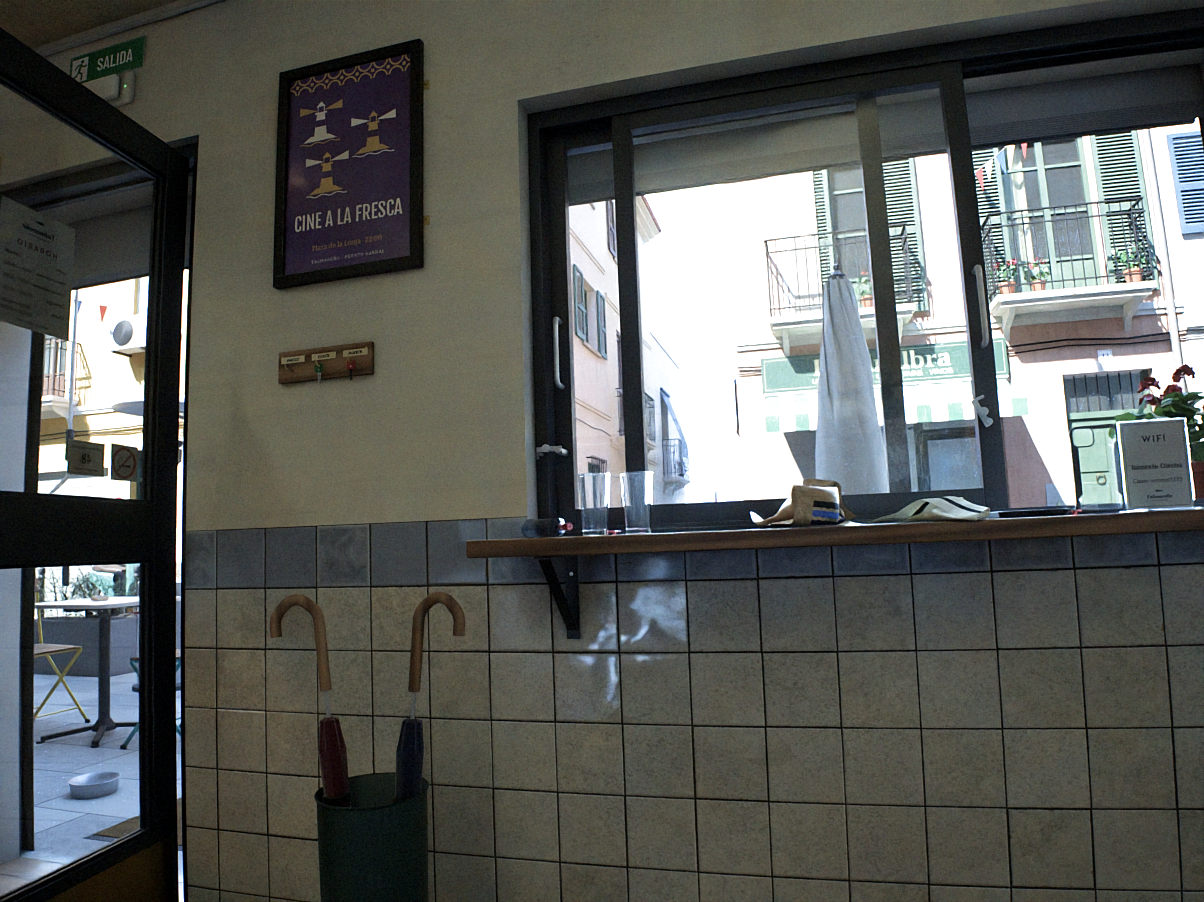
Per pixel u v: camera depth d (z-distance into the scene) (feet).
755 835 5.028
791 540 4.389
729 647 5.189
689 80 5.818
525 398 5.770
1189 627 4.480
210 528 6.380
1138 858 4.429
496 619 5.640
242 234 6.580
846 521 4.805
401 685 5.790
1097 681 4.587
